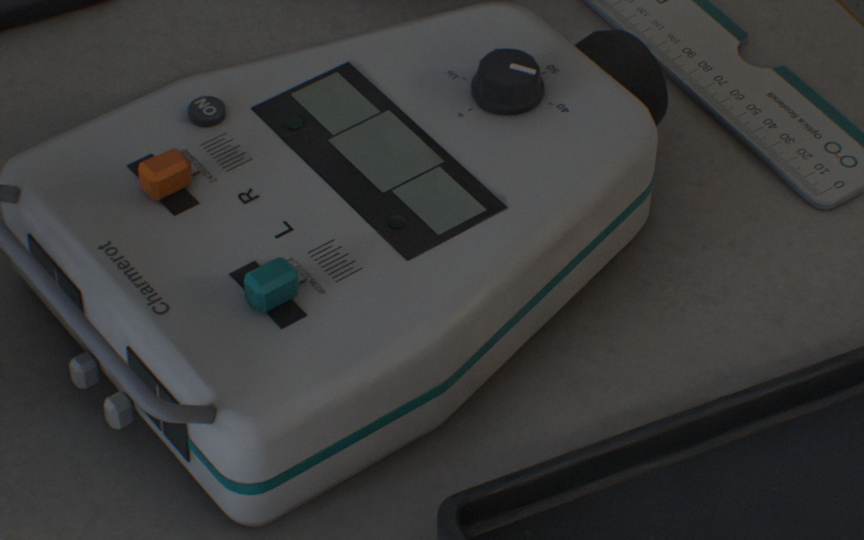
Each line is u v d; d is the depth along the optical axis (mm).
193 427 701
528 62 780
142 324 711
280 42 889
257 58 883
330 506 731
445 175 757
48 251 744
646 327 787
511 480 711
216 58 882
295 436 692
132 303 716
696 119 863
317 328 709
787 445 743
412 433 734
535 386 768
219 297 717
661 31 892
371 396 705
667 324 789
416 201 748
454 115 779
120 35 891
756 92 868
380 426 718
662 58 881
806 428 748
